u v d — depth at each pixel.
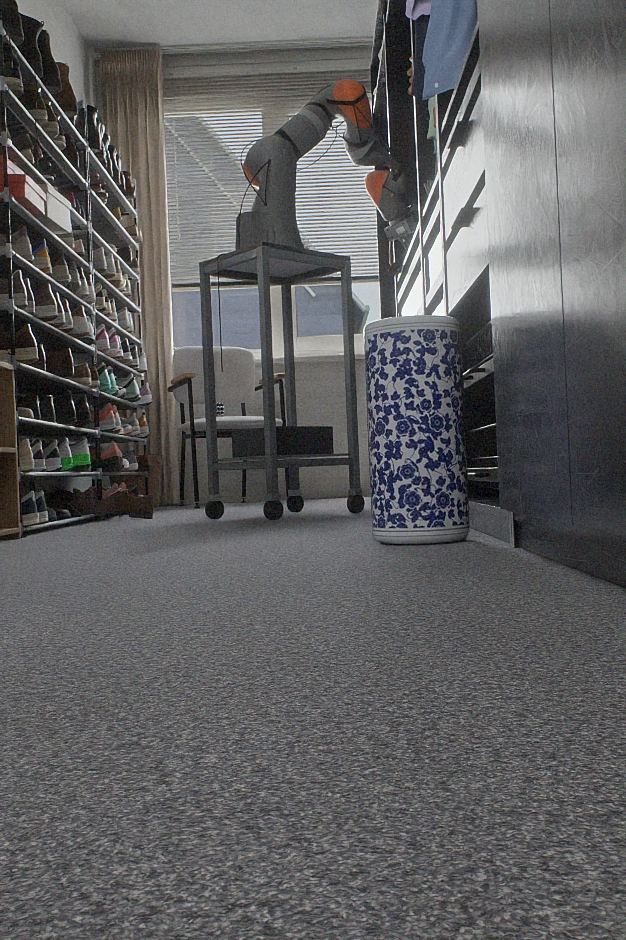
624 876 0.344
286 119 5.329
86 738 0.558
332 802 0.433
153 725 0.581
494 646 0.787
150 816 0.425
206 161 5.262
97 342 3.727
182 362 4.874
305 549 1.855
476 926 0.311
